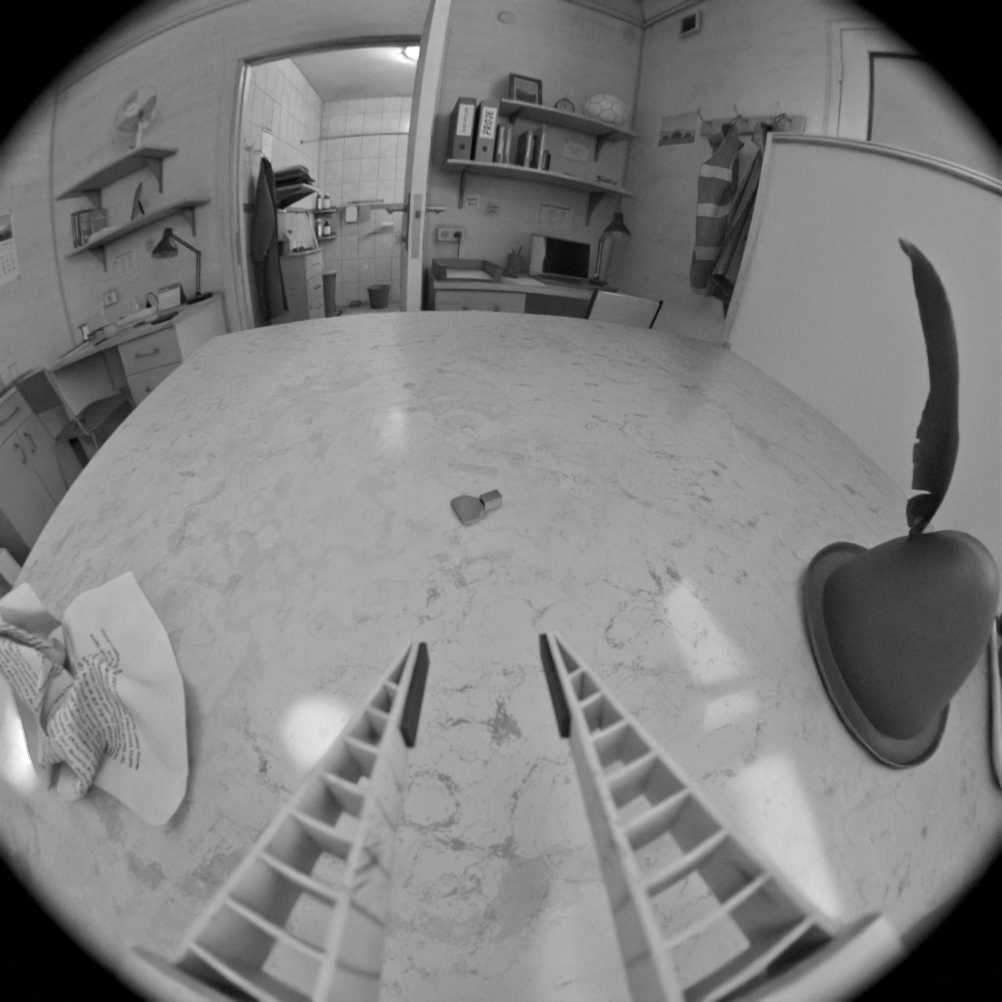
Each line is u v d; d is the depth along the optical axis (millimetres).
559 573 224
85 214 557
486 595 207
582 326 701
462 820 114
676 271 1274
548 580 219
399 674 82
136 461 256
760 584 227
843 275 437
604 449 338
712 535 263
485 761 137
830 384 557
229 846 78
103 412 957
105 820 51
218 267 1246
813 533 280
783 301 625
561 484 290
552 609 204
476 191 1375
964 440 255
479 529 245
